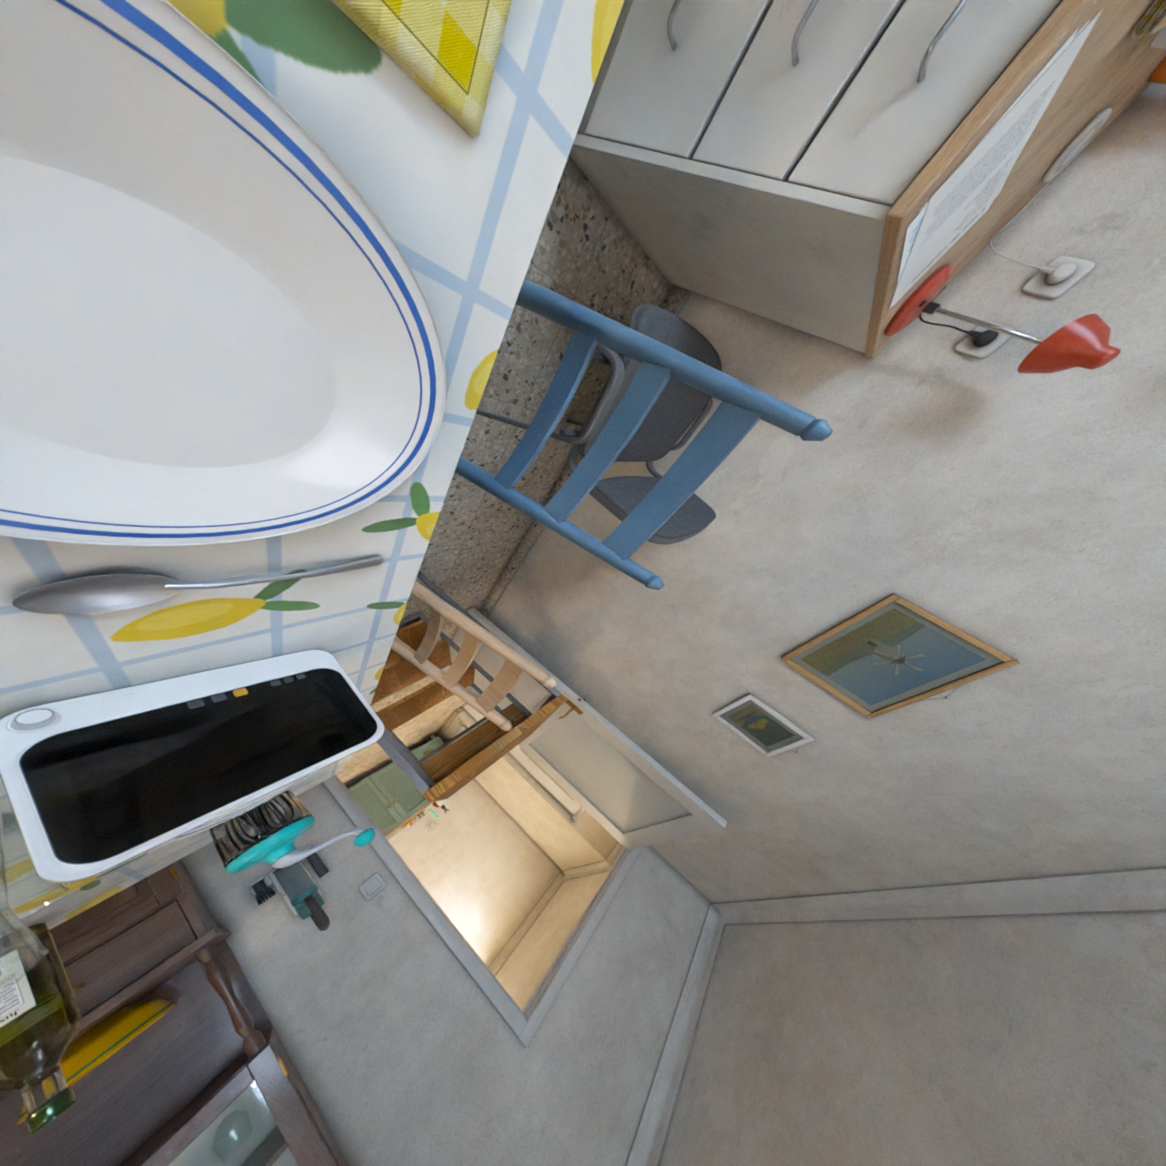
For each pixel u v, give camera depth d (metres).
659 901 2.029
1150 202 0.720
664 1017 1.647
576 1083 1.395
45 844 0.219
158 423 0.178
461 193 0.185
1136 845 1.045
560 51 0.168
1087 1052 0.895
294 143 0.131
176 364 0.166
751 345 1.143
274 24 0.122
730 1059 1.416
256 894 1.433
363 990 1.372
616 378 0.726
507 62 0.160
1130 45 0.513
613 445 0.522
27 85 0.101
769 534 1.297
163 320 0.153
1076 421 0.856
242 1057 1.111
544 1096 1.341
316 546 0.306
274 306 0.171
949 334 0.917
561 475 1.681
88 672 0.266
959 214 0.599
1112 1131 0.791
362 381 0.218
